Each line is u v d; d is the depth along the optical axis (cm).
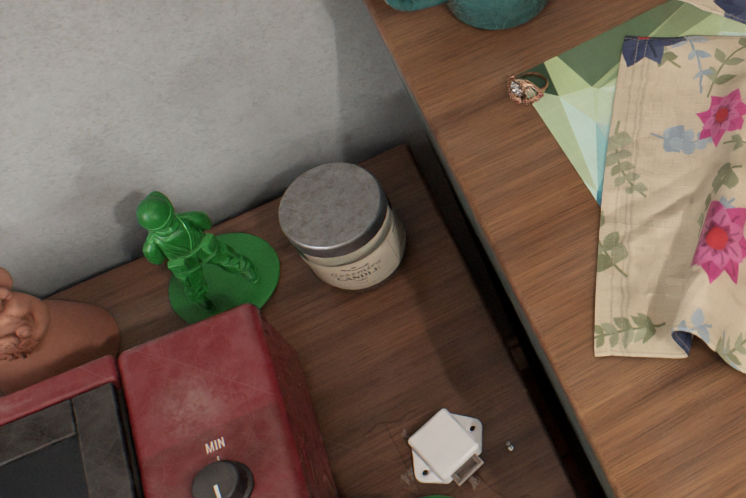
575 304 63.2
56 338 83.0
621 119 69.2
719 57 71.3
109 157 84.3
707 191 65.3
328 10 83.3
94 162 84.0
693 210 65.8
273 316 88.7
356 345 87.4
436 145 82.8
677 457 58.8
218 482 70.2
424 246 91.7
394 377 86.1
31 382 83.4
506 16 71.6
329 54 87.0
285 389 76.8
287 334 87.9
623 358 61.5
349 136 95.9
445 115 69.7
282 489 71.6
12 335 80.0
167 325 88.4
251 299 89.0
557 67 71.5
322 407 85.0
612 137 68.5
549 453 83.0
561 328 62.4
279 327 88.2
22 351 80.6
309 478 73.8
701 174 66.7
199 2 77.1
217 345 76.4
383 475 82.4
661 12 73.7
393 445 83.5
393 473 82.4
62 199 85.4
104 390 74.7
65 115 79.3
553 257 64.7
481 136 68.9
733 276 60.8
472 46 72.4
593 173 67.4
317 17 83.4
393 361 86.7
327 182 85.1
